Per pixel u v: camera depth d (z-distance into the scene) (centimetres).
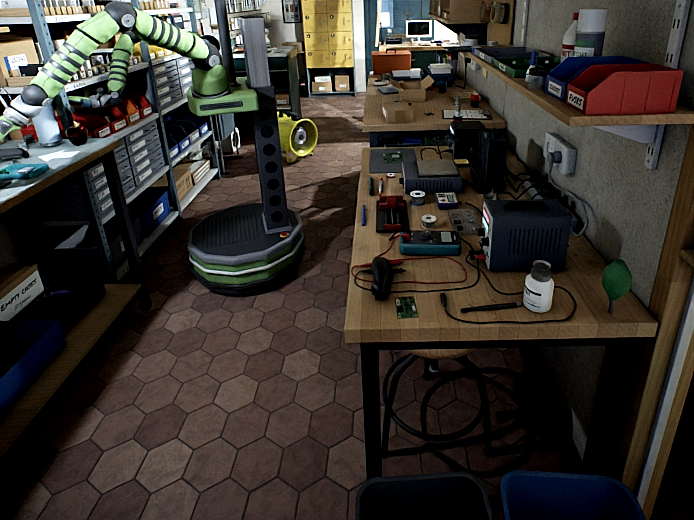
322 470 139.7
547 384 152.6
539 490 99.9
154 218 270.7
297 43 643.0
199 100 186.7
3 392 142.4
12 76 195.8
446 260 112.2
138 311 214.6
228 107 191.2
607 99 73.9
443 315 92.9
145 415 160.4
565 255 104.3
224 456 144.9
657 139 86.8
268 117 213.3
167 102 287.7
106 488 136.5
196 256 218.4
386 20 659.5
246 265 215.2
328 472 139.0
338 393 166.9
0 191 137.4
